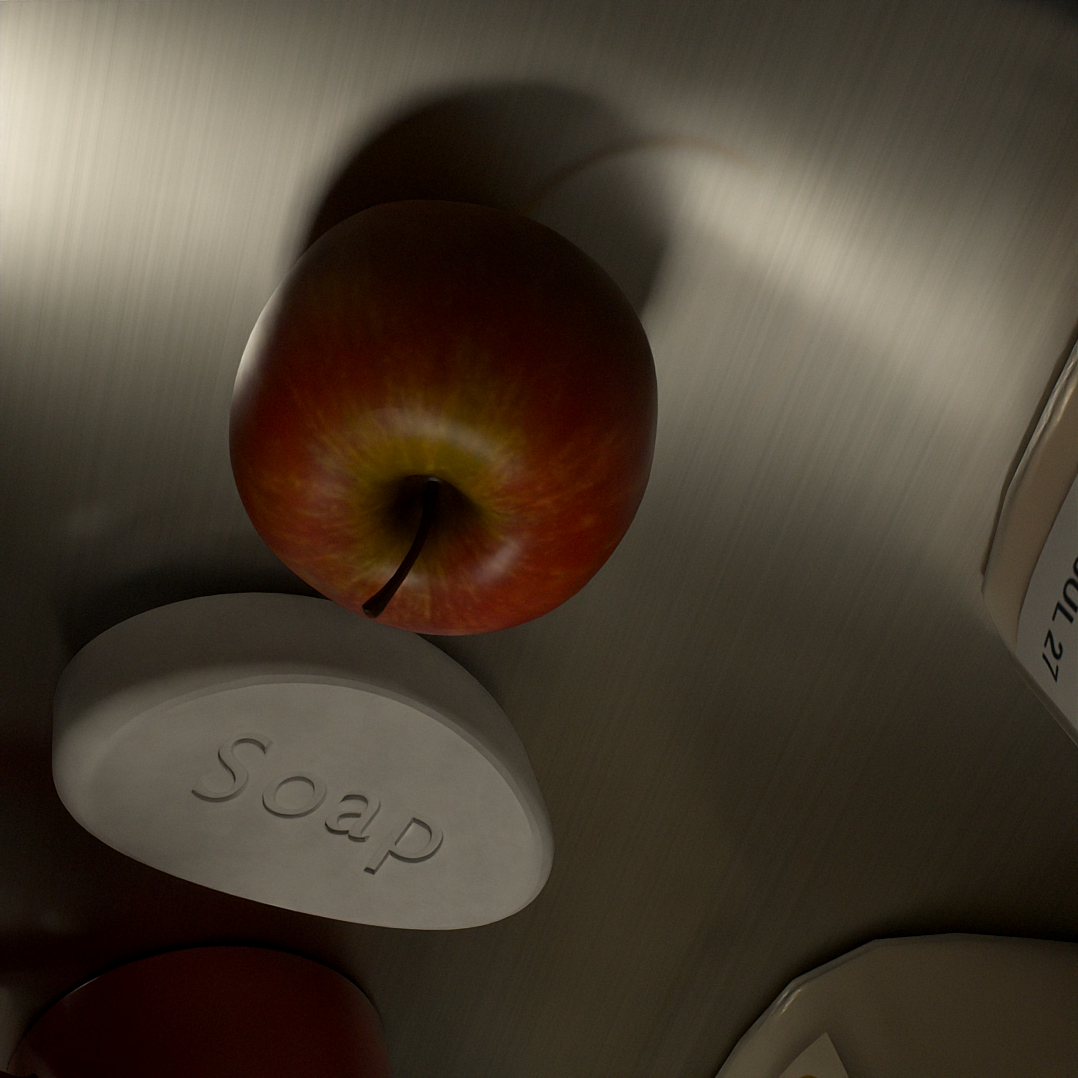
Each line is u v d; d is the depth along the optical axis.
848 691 0.311
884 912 0.353
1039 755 0.336
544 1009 0.343
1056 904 0.367
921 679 0.314
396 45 0.219
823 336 0.263
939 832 0.342
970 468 0.287
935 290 0.264
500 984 0.334
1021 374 0.278
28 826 0.280
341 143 0.225
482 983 0.333
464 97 0.226
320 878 0.269
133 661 0.238
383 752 0.257
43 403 0.236
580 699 0.295
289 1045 0.290
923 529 0.292
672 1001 0.352
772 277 0.255
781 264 0.254
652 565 0.281
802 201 0.248
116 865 0.290
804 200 0.248
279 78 0.218
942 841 0.344
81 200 0.220
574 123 0.232
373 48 0.218
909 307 0.264
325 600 0.263
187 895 0.298
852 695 0.312
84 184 0.219
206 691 0.235
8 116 0.212
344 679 0.247
